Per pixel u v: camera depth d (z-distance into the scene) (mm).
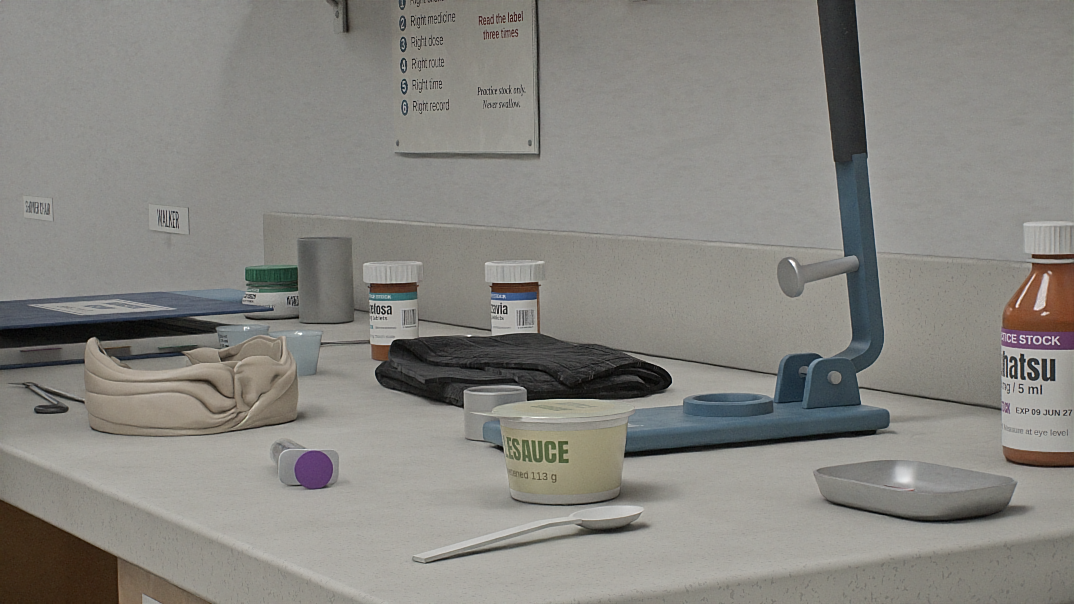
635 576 964
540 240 2008
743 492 1174
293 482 1221
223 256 2752
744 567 979
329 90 2445
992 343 1480
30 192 3452
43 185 3390
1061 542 1053
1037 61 1457
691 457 1298
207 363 1442
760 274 1709
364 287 2344
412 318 1860
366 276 1857
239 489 1216
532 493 1148
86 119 3191
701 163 1809
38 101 3388
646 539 1048
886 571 1002
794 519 1093
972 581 1027
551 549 1028
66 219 3300
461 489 1201
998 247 1500
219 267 2766
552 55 2012
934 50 1547
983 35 1502
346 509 1146
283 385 1476
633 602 935
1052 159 1450
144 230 3002
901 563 1006
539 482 1144
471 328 2137
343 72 2410
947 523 1075
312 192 2502
